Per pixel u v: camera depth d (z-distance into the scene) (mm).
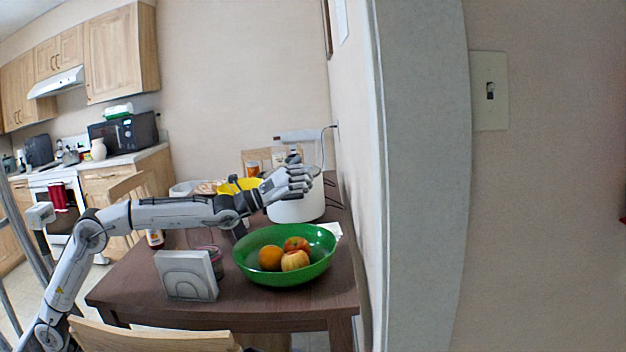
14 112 2233
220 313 717
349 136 1036
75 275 659
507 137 430
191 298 764
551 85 407
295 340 1549
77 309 954
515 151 436
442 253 460
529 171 444
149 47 2301
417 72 392
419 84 396
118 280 844
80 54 2117
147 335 455
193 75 2514
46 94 2292
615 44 376
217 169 2727
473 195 455
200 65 2493
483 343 542
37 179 2099
